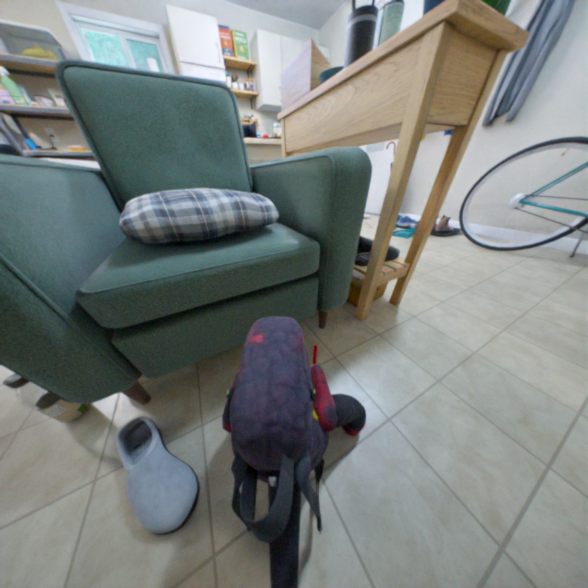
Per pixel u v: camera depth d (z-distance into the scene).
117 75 0.491
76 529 0.340
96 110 0.488
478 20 0.333
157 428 0.462
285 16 2.326
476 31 0.356
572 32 1.105
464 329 0.725
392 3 0.402
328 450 0.423
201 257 0.360
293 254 0.404
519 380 0.545
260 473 0.181
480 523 0.329
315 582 0.287
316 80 0.643
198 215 0.344
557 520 0.329
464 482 0.373
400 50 0.395
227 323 0.454
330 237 0.455
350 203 0.414
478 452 0.411
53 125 2.000
